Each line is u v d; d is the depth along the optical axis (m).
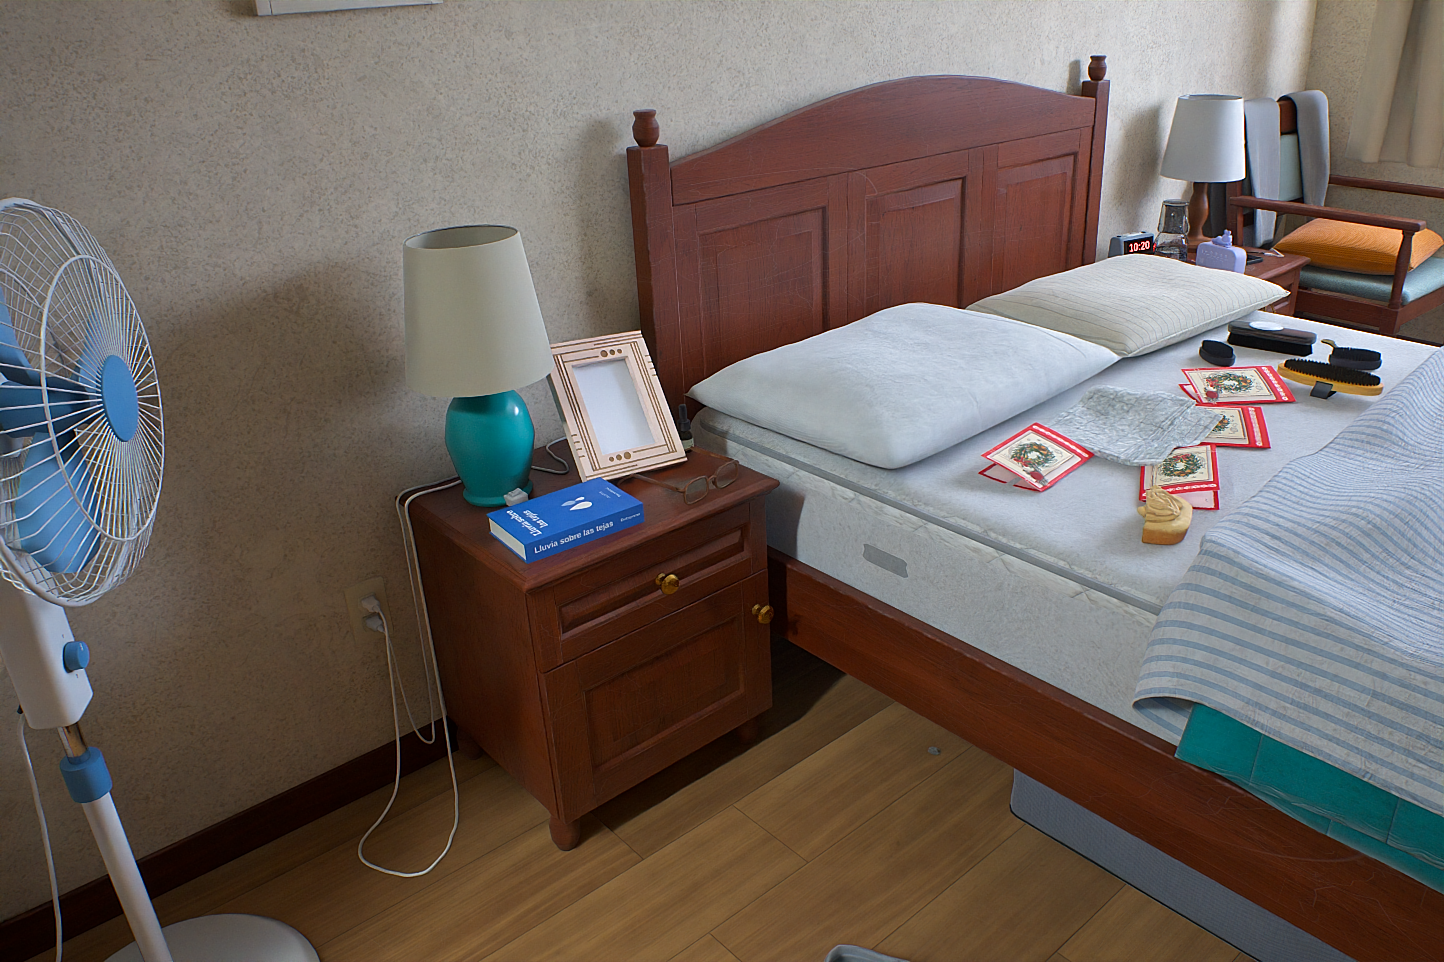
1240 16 3.173
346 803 1.900
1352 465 1.724
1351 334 2.340
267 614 1.712
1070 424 1.905
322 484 1.711
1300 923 1.313
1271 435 1.869
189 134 1.433
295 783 1.834
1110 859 1.665
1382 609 1.288
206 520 1.604
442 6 1.609
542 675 1.590
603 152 1.872
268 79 1.478
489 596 1.647
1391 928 1.218
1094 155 2.757
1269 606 1.276
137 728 1.623
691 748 1.856
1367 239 3.059
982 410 1.831
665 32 1.881
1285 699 1.225
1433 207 3.409
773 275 2.148
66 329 1.403
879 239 2.322
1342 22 3.440
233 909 1.685
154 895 1.705
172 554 1.584
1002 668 1.588
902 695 1.769
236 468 1.611
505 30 1.687
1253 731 1.258
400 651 1.898
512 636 1.627
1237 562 1.321
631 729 1.746
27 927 1.580
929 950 1.566
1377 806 1.163
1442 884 1.146
